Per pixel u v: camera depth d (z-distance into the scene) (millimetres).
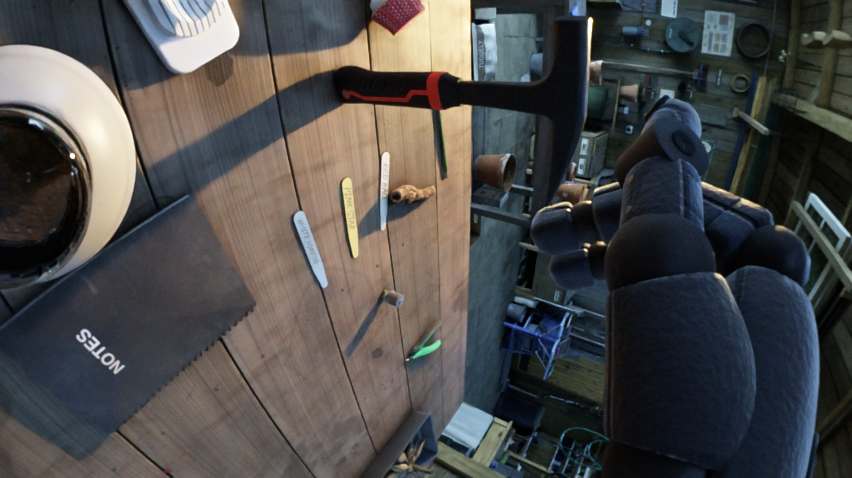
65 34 154
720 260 62
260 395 390
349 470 622
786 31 2094
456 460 2078
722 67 2634
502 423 2472
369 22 404
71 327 188
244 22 272
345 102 398
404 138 529
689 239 53
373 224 516
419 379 803
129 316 231
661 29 2842
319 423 506
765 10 2141
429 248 683
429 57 530
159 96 229
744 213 61
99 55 180
